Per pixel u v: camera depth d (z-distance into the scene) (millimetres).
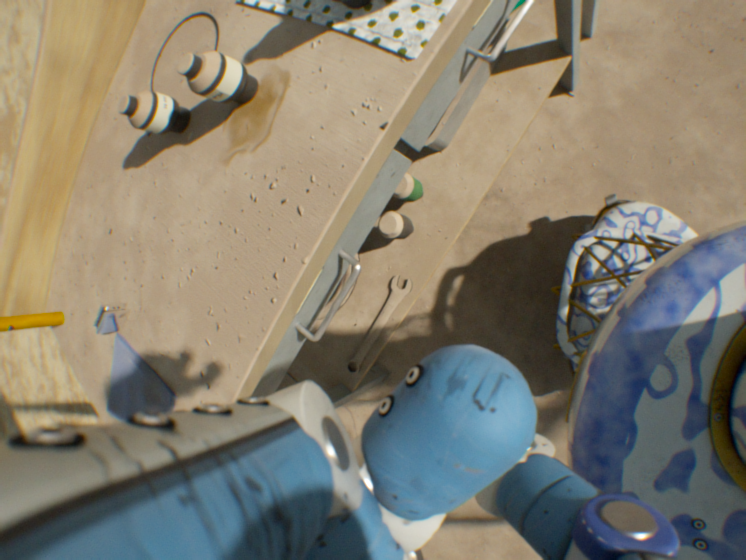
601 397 245
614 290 856
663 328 222
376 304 1120
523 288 1194
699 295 209
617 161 1045
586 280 885
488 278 1237
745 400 177
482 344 1256
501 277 1220
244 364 478
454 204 1015
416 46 362
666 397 219
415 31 361
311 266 443
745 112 872
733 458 196
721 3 880
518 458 52
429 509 54
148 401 568
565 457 1157
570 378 1146
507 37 456
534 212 1165
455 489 52
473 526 1293
